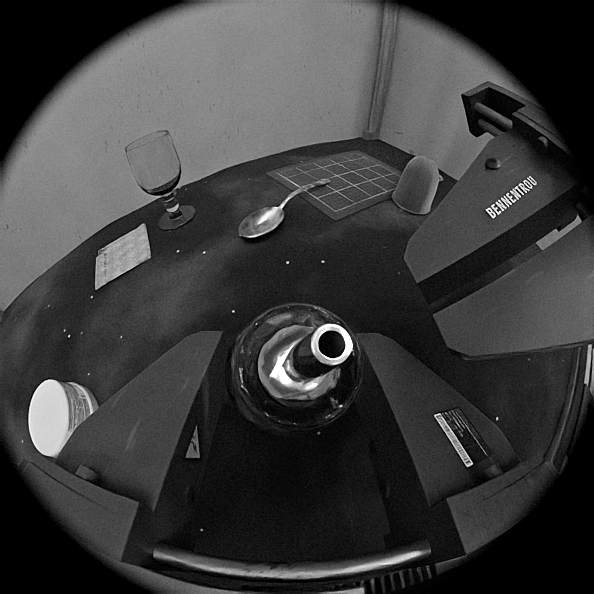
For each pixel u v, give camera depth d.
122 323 0.252
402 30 0.270
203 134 0.370
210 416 0.071
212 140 0.394
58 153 0.208
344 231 0.333
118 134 0.263
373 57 0.374
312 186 0.370
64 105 0.155
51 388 0.154
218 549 0.124
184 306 0.264
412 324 0.247
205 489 0.158
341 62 0.359
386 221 0.349
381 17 0.257
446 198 0.059
